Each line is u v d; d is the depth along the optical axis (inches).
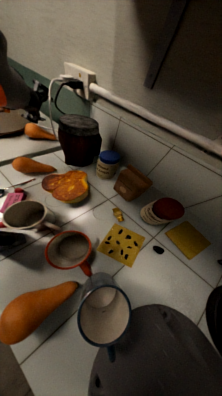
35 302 7.66
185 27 7.09
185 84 8.66
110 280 8.40
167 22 7.22
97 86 13.12
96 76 12.97
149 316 8.67
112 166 13.94
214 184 11.46
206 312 10.00
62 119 12.27
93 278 9.13
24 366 7.31
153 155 14.10
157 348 6.71
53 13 11.74
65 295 8.54
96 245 11.88
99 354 7.74
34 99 13.07
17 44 18.43
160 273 11.29
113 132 16.10
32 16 13.53
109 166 13.85
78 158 15.84
